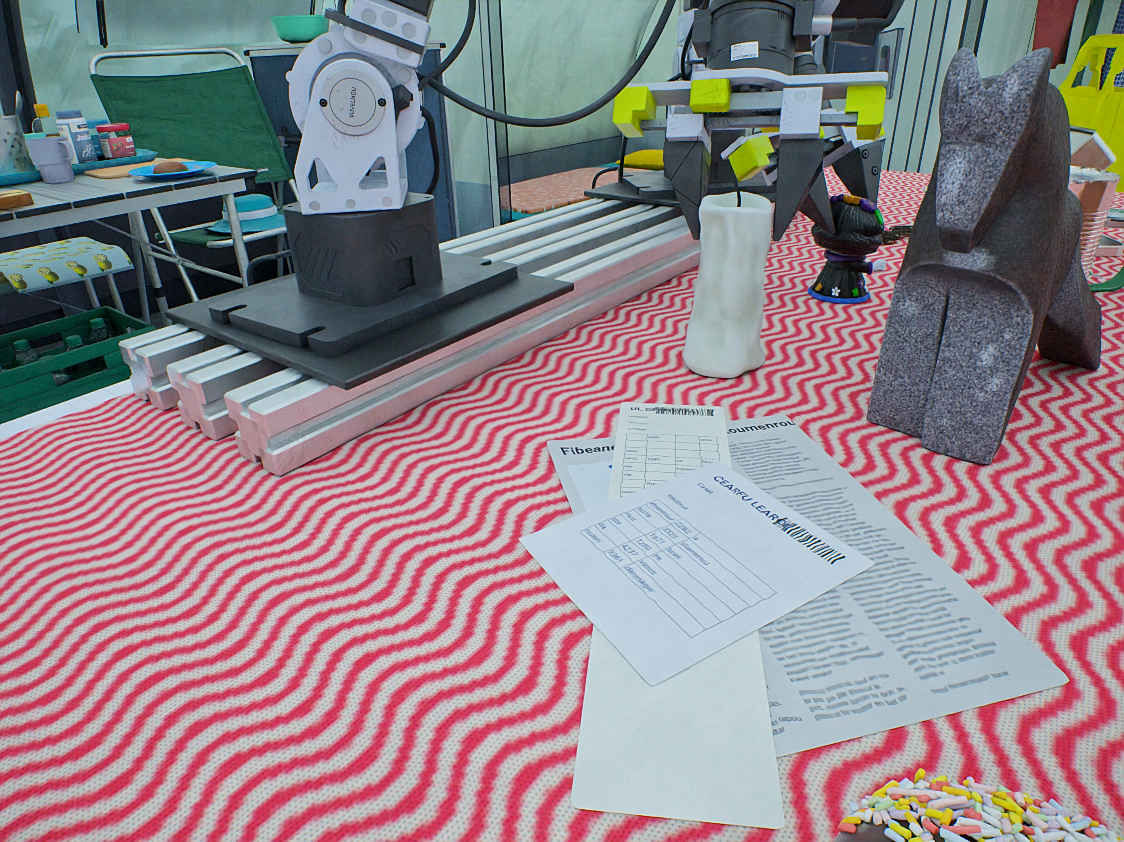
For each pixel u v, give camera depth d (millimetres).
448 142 2889
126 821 205
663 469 370
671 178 456
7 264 1993
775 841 197
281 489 364
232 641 270
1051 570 293
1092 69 2173
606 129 4827
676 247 657
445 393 460
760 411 427
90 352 1696
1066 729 225
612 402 443
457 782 216
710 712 235
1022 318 337
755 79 416
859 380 463
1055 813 147
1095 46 2112
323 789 214
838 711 234
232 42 2638
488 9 2682
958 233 315
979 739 223
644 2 4355
